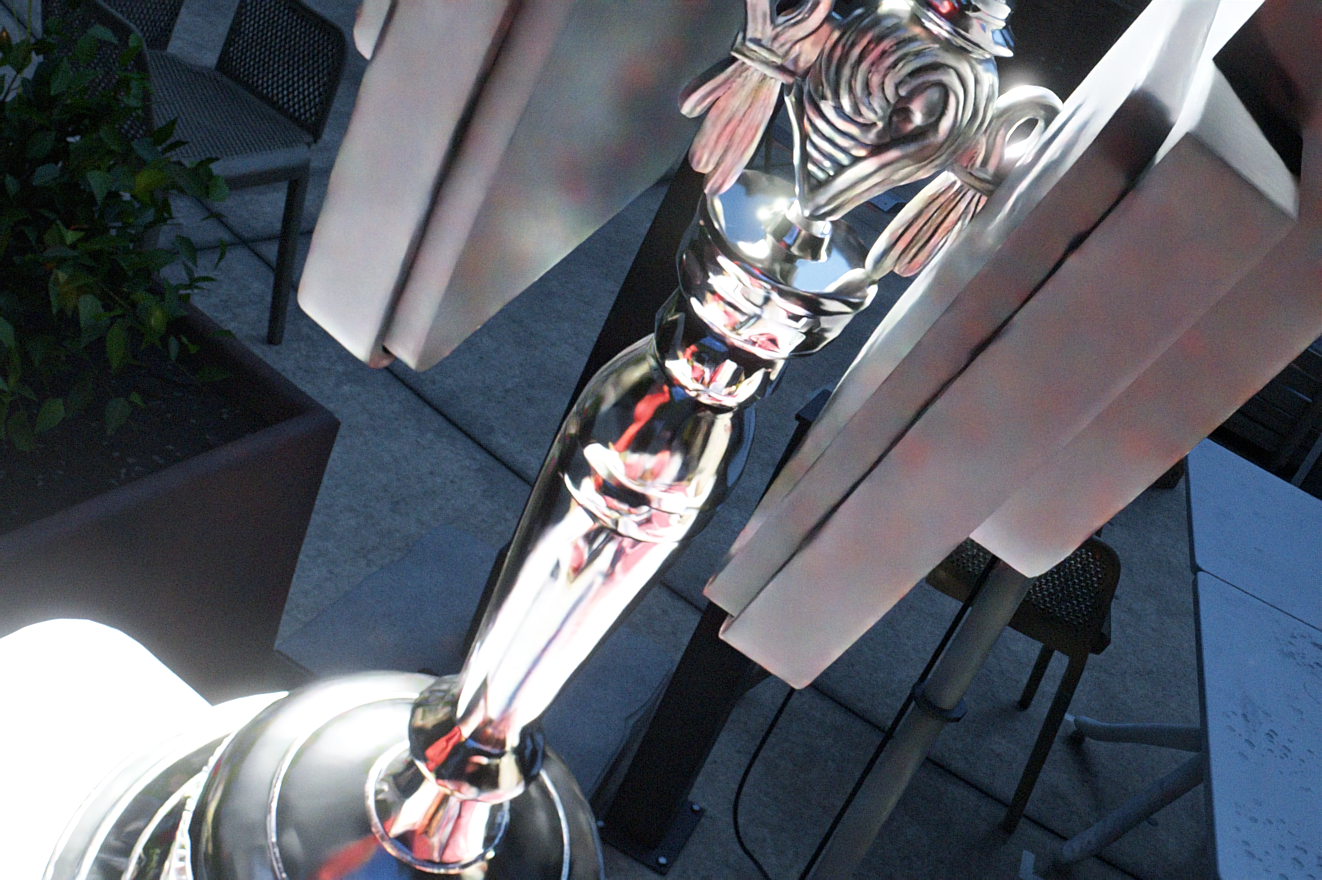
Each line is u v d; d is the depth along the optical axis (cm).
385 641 132.6
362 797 8.5
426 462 191.5
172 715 21.2
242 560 83.4
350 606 133.7
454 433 205.6
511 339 253.8
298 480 88.2
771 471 274.5
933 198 6.8
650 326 135.5
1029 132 1507.4
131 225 79.3
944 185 6.8
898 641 235.8
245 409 88.2
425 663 134.1
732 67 6.0
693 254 6.4
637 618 190.8
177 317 80.7
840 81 6.0
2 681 18.3
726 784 165.2
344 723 9.3
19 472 63.1
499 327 255.2
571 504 6.9
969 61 6.2
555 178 5.2
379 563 159.9
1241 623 157.2
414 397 207.1
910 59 6.0
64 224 86.7
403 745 9.2
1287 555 197.7
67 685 19.6
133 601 68.9
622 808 141.5
